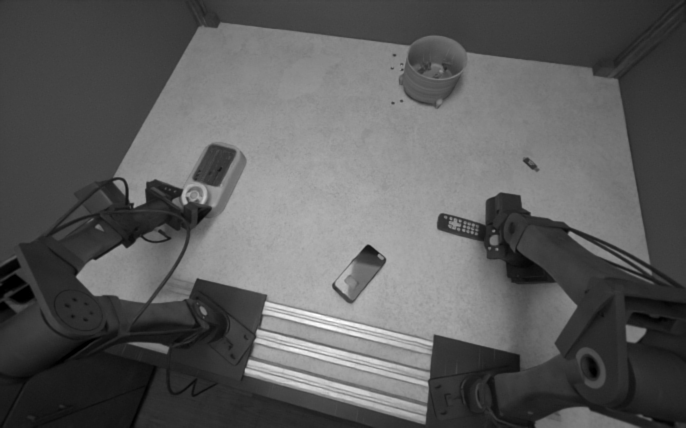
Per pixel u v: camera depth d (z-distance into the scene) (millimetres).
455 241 729
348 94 920
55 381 883
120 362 1129
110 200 535
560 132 837
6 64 564
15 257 305
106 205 532
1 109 569
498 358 597
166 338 470
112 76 779
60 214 716
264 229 760
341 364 609
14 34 567
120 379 1146
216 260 734
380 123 873
